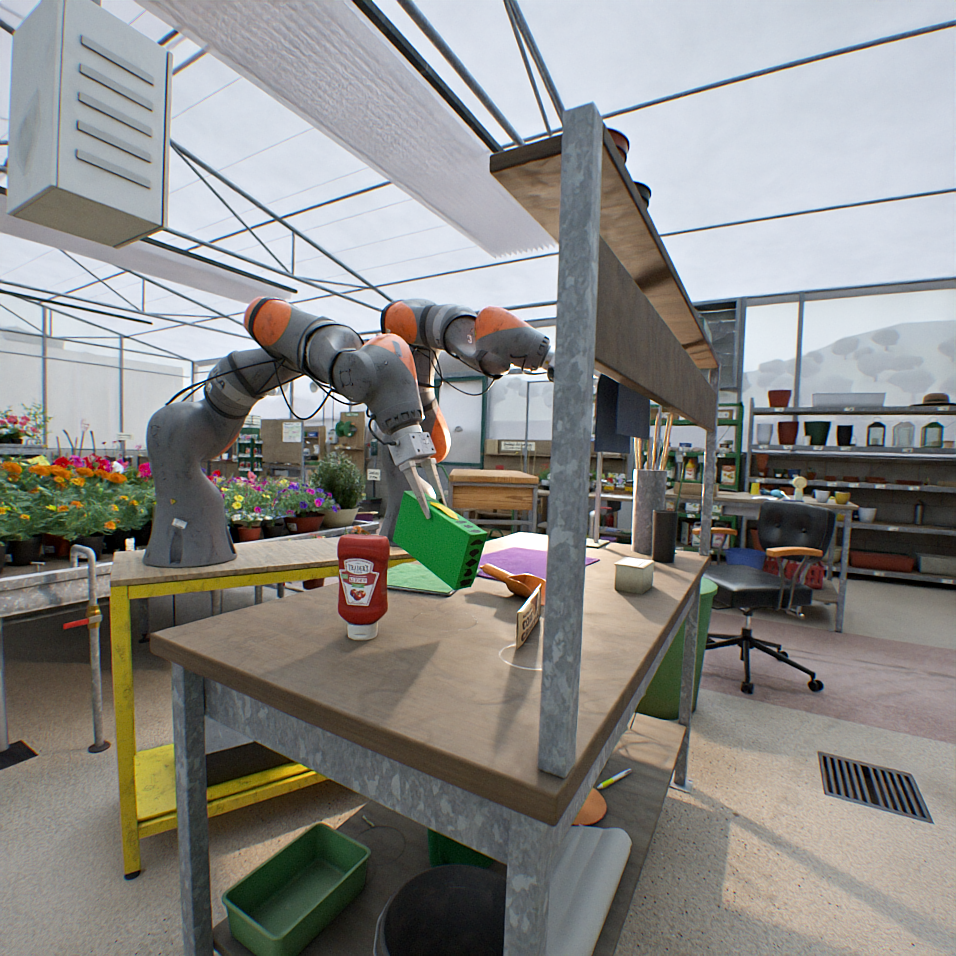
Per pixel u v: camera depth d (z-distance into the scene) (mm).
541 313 6784
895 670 2653
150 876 1233
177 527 1324
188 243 6059
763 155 3675
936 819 1502
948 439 4783
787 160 3687
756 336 5607
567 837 1127
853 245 4508
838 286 5186
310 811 1505
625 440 974
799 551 2272
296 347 1128
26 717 1927
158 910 1139
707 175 3947
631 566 1143
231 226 5562
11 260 7026
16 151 703
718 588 2438
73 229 783
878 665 2720
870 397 4726
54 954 1010
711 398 1439
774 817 1523
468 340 1384
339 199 4828
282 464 6869
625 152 594
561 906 921
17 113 700
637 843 1130
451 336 1379
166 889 1198
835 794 1632
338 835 1030
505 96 3479
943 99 2994
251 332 1175
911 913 1170
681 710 1663
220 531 1397
